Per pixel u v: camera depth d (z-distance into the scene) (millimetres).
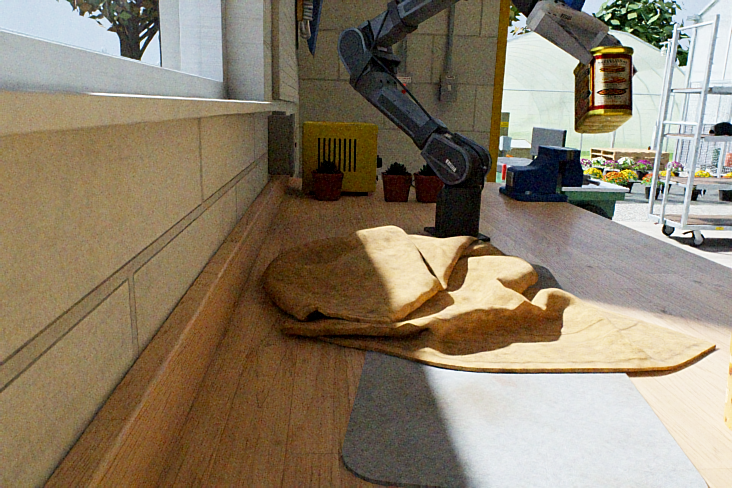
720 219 5237
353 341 513
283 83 1321
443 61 2508
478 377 457
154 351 352
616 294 687
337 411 405
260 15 1016
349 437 368
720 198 7878
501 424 389
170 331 383
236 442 364
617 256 871
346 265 652
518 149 12790
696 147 4771
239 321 566
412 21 950
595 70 694
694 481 335
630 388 446
